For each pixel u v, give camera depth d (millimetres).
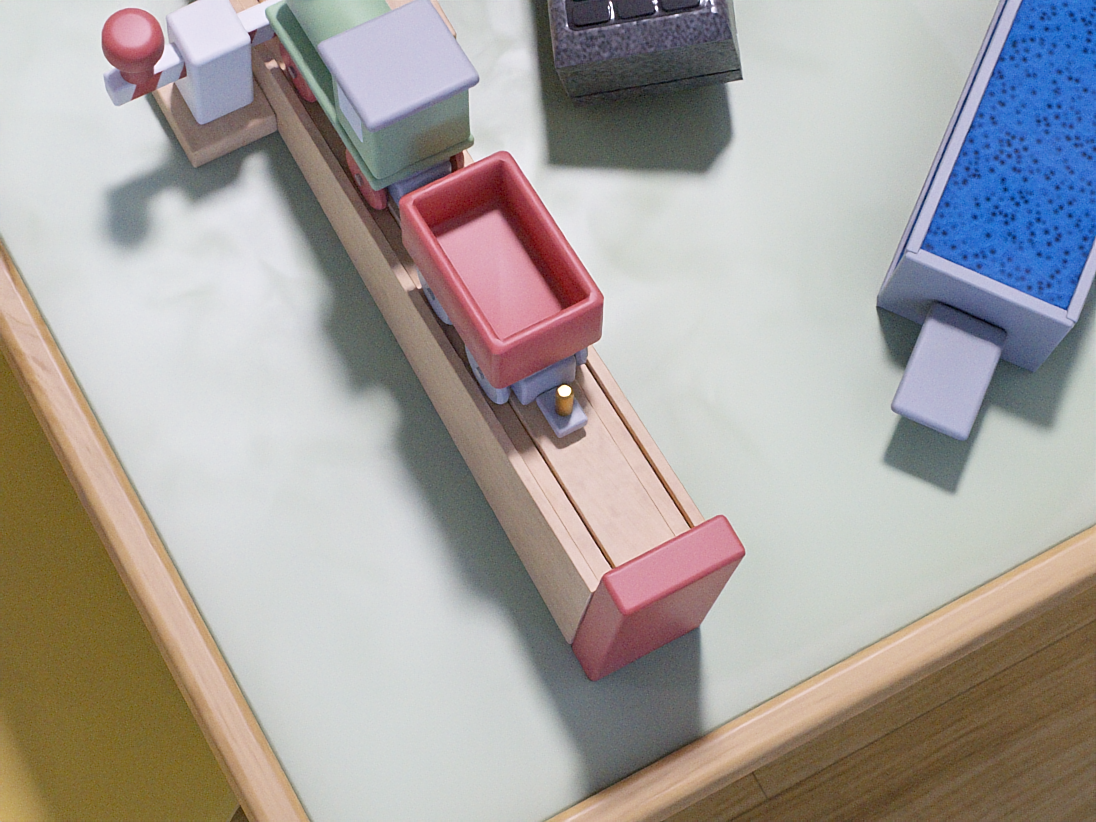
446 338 753
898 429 815
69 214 807
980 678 1314
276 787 749
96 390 791
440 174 759
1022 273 787
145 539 767
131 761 974
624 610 697
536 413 743
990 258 787
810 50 851
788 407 813
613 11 791
